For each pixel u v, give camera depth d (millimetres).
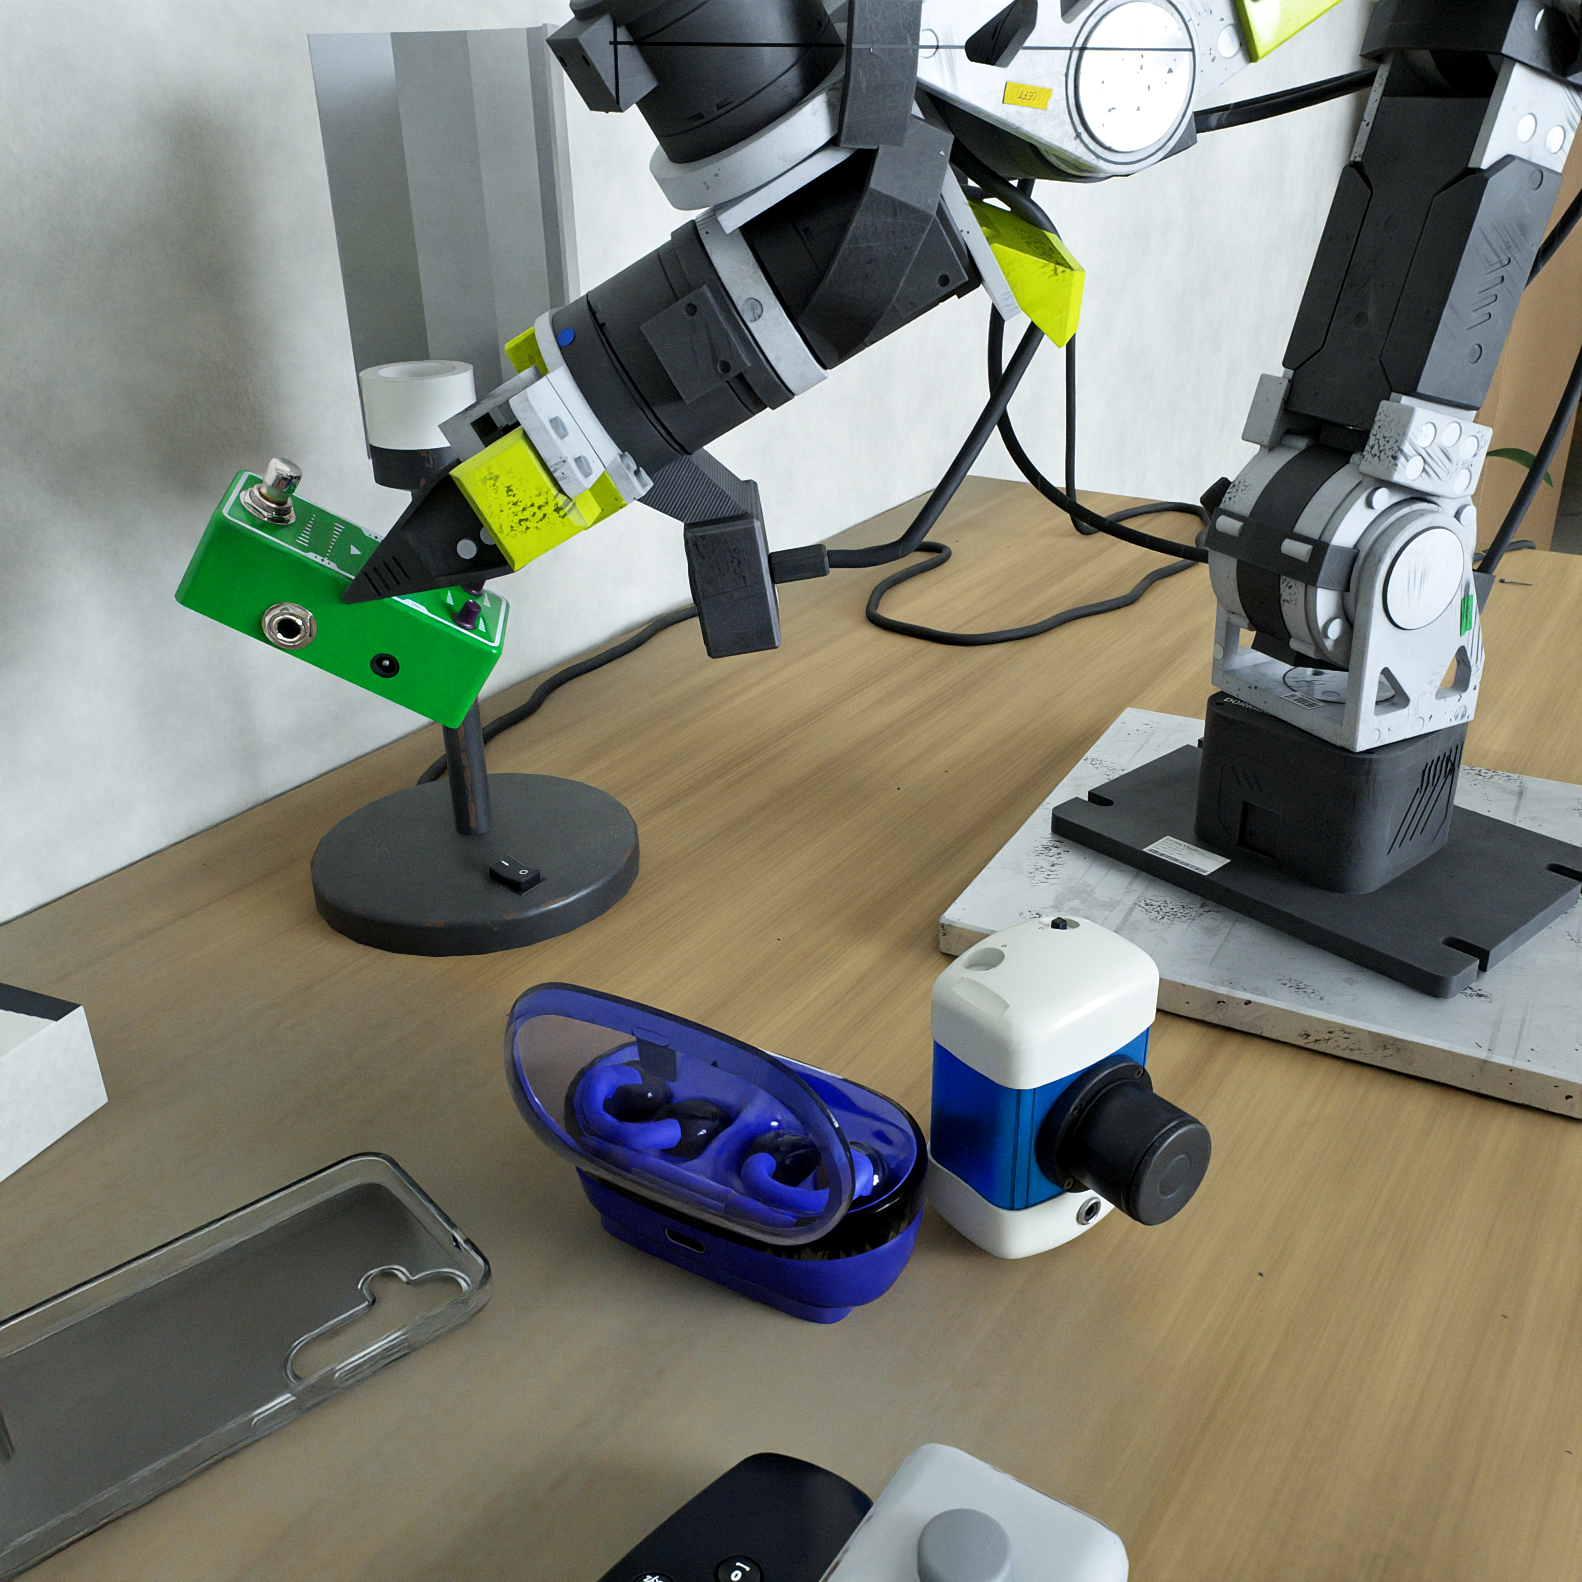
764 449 1026
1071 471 1062
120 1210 472
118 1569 358
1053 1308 425
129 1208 472
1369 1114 499
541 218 588
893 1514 182
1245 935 568
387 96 586
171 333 643
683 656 897
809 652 898
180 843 696
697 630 938
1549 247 550
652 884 650
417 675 469
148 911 640
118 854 678
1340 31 1844
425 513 426
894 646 904
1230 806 601
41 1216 469
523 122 576
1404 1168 475
